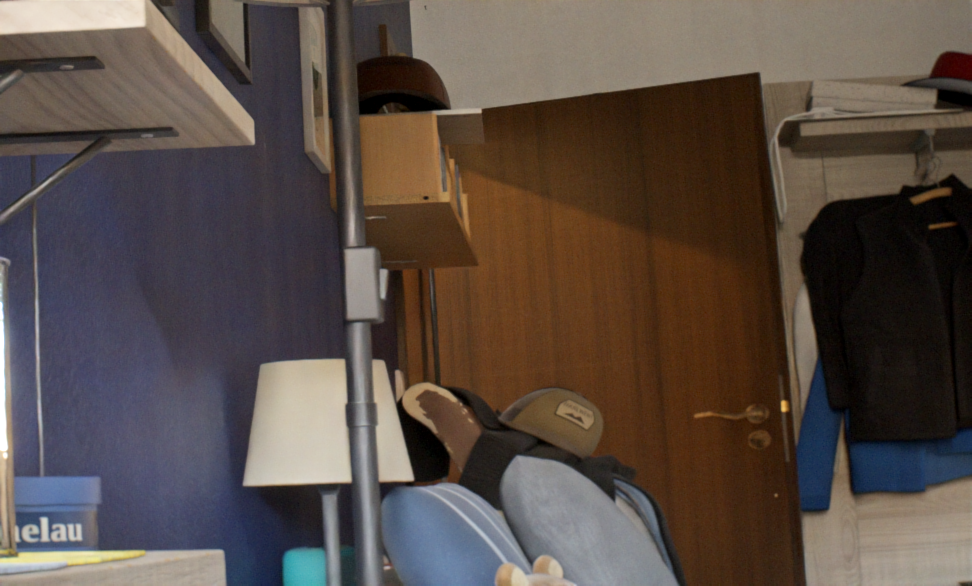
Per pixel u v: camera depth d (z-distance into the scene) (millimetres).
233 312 2333
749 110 5094
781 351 4929
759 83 5127
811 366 5305
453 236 3828
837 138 5383
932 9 5685
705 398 4962
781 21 5713
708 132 5131
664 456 4973
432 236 3817
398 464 2201
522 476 2536
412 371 5323
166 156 2017
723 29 5720
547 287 5231
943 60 5410
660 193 5151
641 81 5697
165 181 2000
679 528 4907
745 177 5056
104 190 1727
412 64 3474
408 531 2313
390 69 3457
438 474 4137
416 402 3710
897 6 5696
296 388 2208
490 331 5274
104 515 1608
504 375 5225
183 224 2074
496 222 5343
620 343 5101
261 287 2564
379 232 3736
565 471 2593
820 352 5225
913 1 5696
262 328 2541
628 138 5228
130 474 1718
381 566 1723
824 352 5207
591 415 3870
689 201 5109
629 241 5158
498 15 5788
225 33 2395
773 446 4851
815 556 5246
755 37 5706
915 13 5686
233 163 2430
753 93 5117
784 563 4763
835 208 5317
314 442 2176
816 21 5704
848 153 5563
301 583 2312
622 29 5746
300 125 3100
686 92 5184
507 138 5387
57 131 1250
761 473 4848
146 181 1908
